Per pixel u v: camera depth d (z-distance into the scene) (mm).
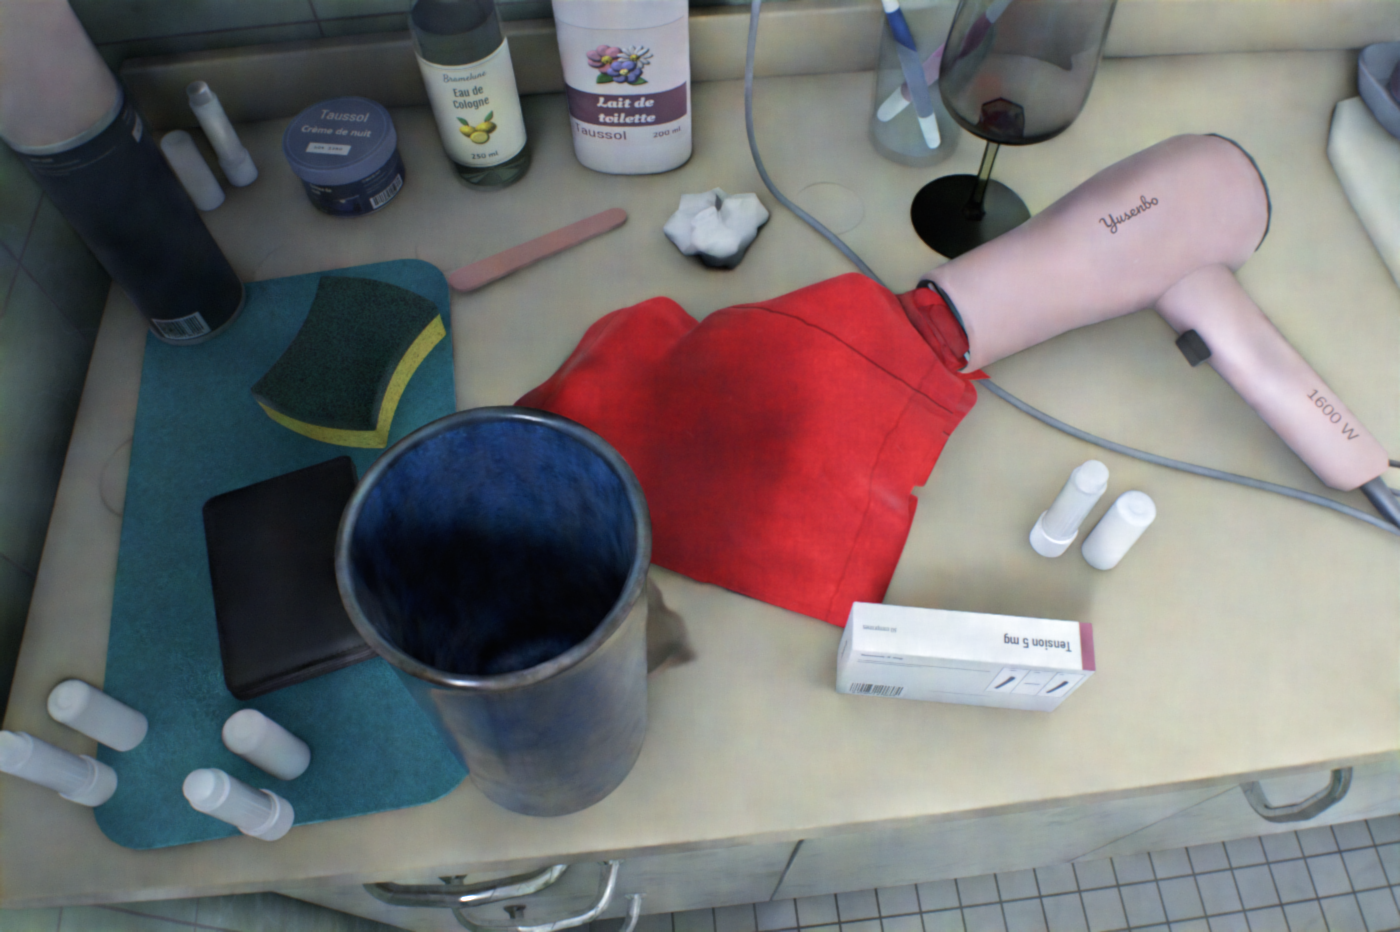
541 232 585
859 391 485
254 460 503
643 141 582
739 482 497
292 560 455
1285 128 631
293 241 583
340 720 436
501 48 526
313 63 603
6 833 414
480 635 411
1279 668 449
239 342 540
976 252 500
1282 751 430
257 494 473
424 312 515
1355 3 637
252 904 698
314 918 809
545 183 605
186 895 424
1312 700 442
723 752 433
